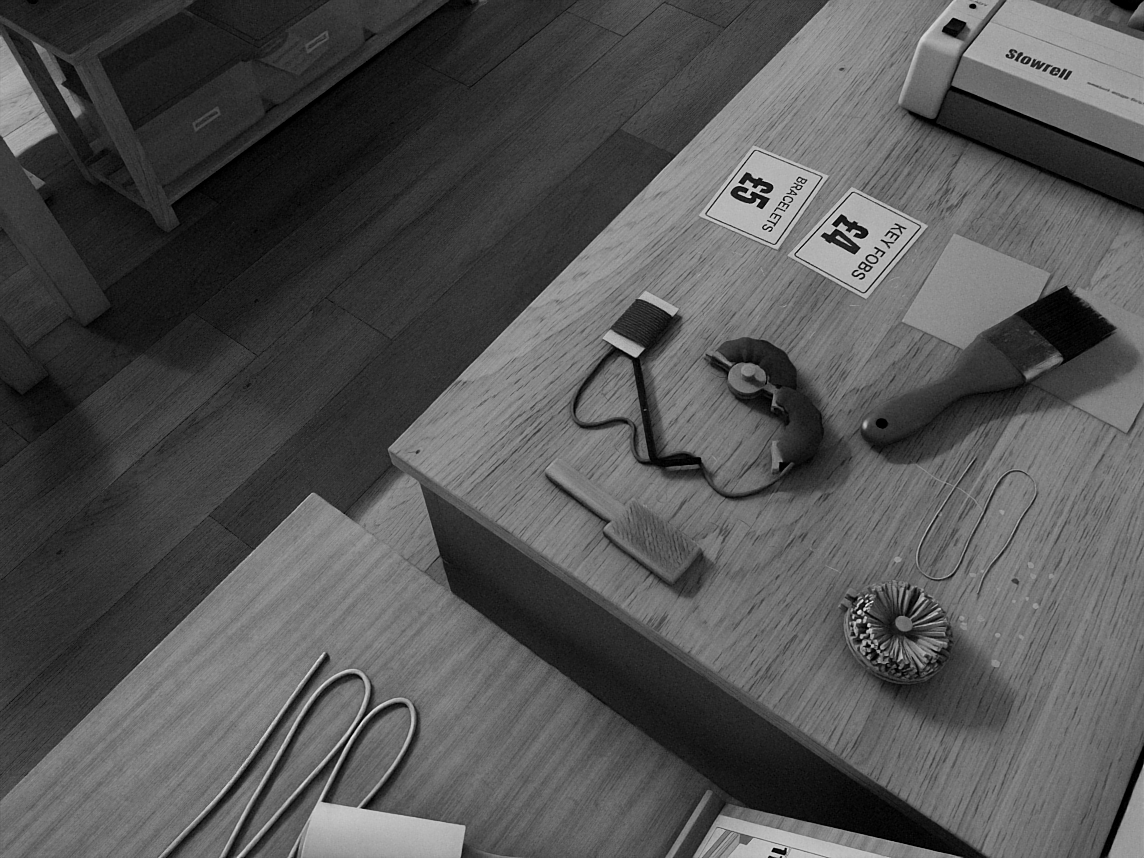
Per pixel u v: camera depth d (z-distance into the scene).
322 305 1.899
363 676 0.710
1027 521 0.632
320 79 2.179
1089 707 0.564
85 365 1.815
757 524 0.630
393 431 1.735
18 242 1.687
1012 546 0.622
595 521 0.630
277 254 1.975
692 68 2.317
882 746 0.551
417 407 1.764
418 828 0.608
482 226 2.021
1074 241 0.772
